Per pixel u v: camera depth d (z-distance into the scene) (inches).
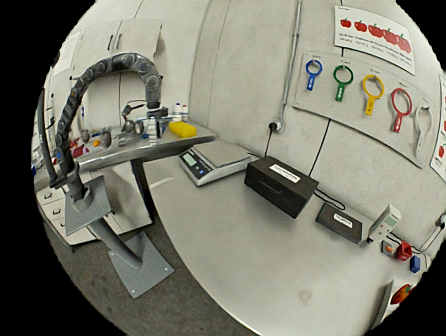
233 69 32.61
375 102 12.75
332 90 17.58
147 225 38.59
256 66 27.38
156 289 18.66
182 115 45.83
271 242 12.72
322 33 14.82
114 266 16.68
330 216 15.60
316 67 18.15
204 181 19.26
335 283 7.18
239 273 9.05
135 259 21.48
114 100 29.98
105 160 19.11
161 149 31.78
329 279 7.85
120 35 13.82
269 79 26.09
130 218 30.41
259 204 18.13
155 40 24.45
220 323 14.39
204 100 45.83
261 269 9.65
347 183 19.25
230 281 8.16
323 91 18.76
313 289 7.17
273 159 23.03
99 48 10.95
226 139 40.91
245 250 11.49
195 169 20.58
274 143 29.16
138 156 27.23
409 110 7.83
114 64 6.73
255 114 31.09
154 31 22.08
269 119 28.69
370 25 6.92
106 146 21.54
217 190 19.30
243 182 22.23
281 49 21.87
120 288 11.14
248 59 28.34
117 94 29.98
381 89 11.23
